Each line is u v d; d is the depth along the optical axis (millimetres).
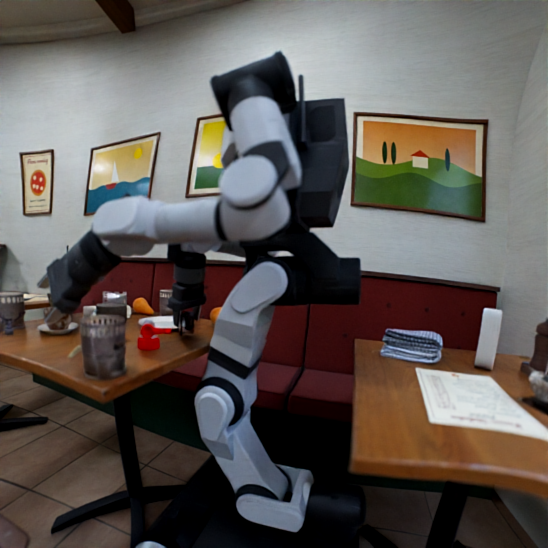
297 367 1521
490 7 1169
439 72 1243
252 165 341
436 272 1395
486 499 1031
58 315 463
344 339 1461
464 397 486
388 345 784
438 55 1235
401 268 1441
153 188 1762
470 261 1338
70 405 1532
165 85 1664
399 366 687
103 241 414
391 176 1391
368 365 685
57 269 445
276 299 641
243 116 386
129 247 455
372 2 1286
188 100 1632
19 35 1886
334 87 1397
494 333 645
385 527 909
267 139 367
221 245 762
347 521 659
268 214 378
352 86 1371
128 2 1570
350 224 1482
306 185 567
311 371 1472
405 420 406
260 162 340
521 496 931
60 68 1885
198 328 946
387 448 330
